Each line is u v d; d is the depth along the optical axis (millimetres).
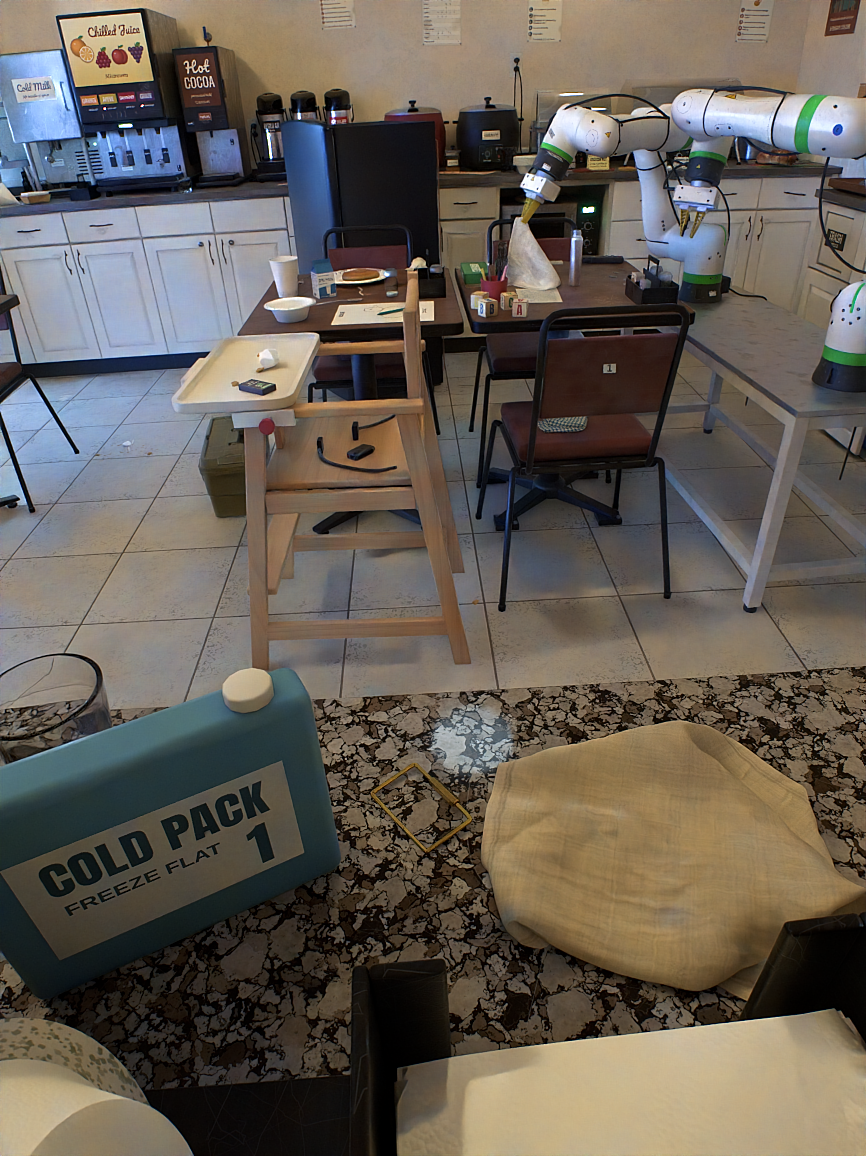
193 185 3866
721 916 337
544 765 430
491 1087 238
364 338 1901
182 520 2602
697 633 1958
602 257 2459
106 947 331
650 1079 233
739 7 3681
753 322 2306
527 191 2138
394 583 2215
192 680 1884
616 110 3860
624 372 1703
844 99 1559
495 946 350
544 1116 225
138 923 332
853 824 397
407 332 1434
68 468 3025
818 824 398
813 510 2483
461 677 1852
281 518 2070
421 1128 230
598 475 2764
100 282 3743
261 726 309
